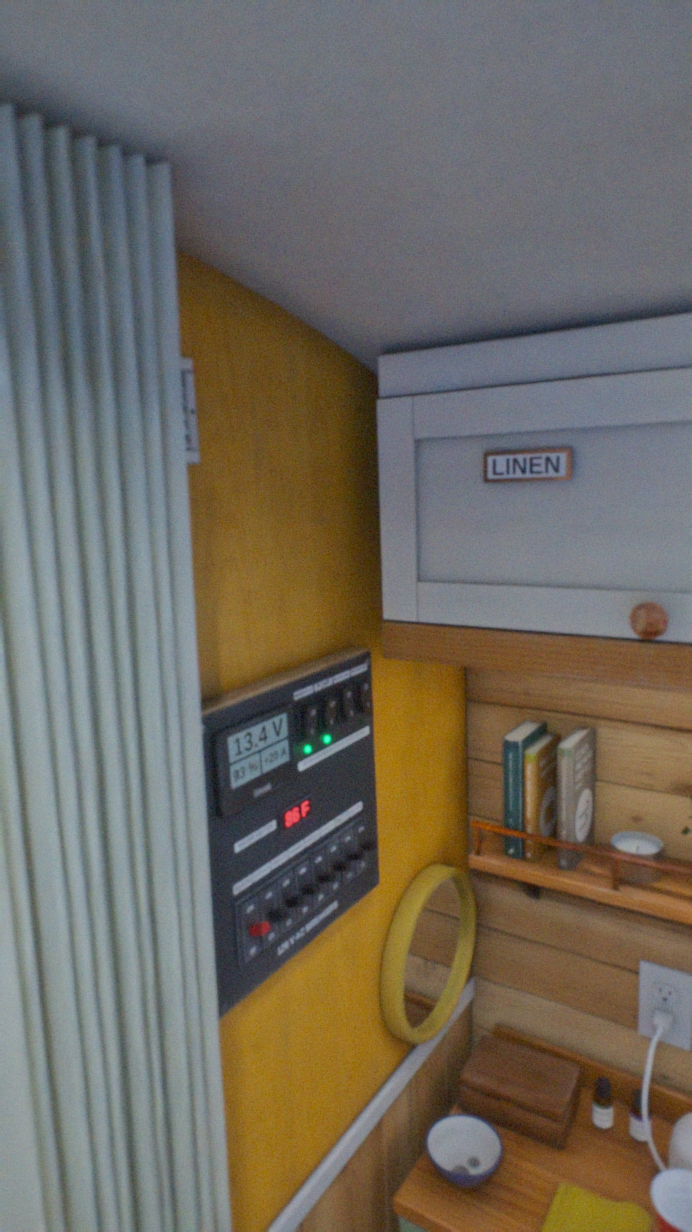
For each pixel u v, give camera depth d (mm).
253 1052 843
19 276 461
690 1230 858
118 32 403
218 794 724
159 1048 608
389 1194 1119
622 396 732
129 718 560
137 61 427
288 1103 902
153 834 604
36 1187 521
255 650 803
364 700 909
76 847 530
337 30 398
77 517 502
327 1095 968
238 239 658
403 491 875
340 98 457
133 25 397
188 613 593
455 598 861
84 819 547
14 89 456
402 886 1092
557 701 1137
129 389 535
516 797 1084
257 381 779
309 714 820
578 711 1122
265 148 515
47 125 494
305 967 912
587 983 1188
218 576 751
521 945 1240
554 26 391
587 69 424
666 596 739
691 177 525
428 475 864
